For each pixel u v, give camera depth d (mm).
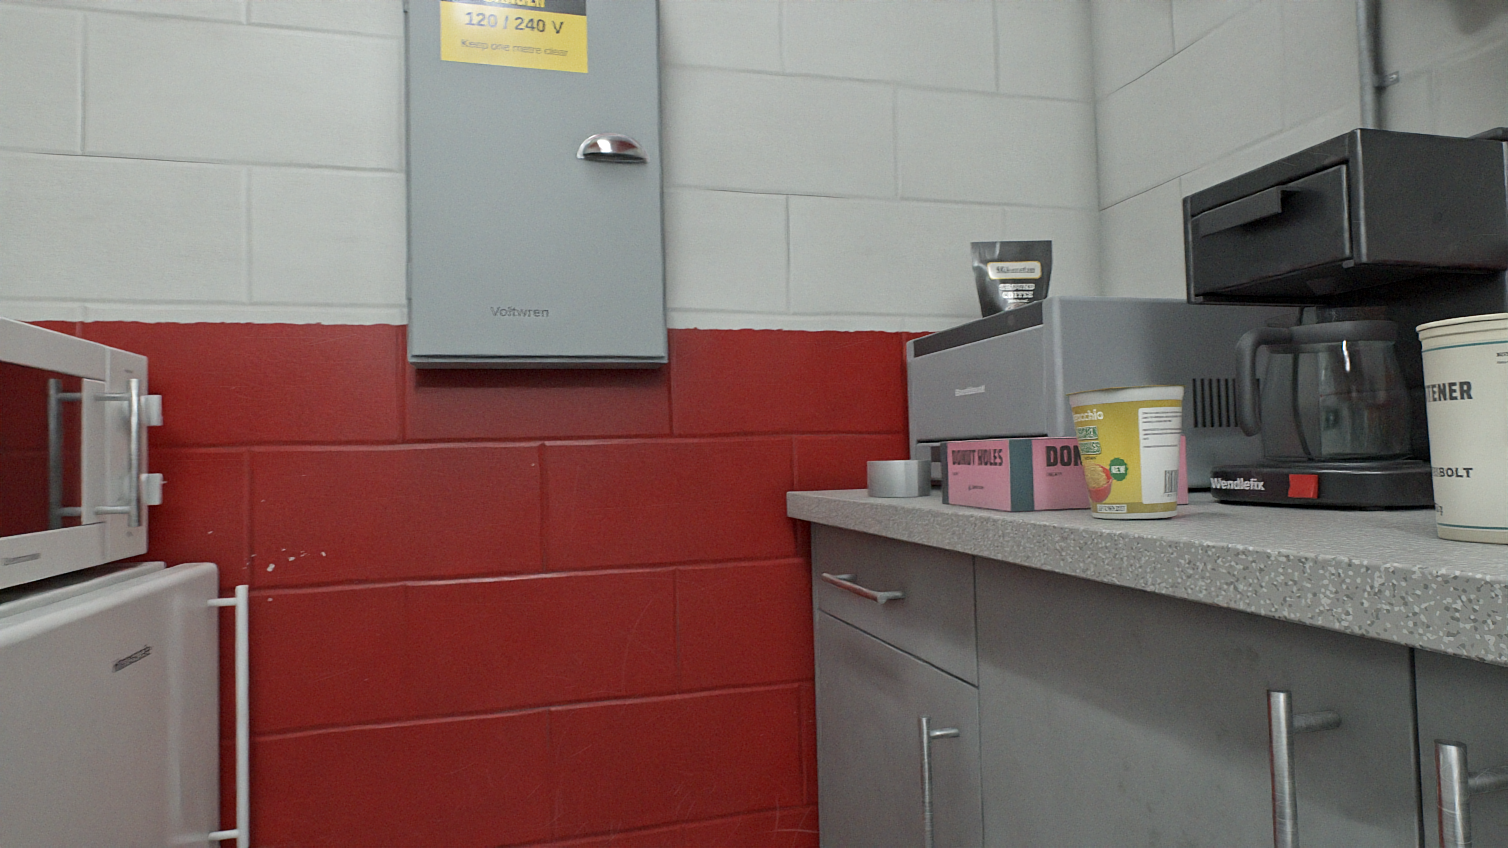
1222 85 1303
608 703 1321
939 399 1294
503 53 1221
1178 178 1393
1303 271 781
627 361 1261
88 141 1173
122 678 880
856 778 1218
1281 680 531
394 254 1268
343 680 1227
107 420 1009
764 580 1392
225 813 1182
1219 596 526
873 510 1042
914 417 1379
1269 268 796
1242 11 1265
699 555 1366
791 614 1401
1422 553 452
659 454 1356
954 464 934
